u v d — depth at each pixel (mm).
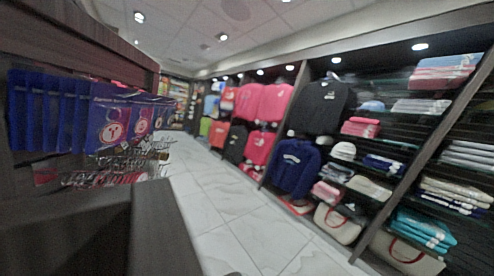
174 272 67
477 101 982
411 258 1057
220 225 1325
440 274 1063
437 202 888
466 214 812
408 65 1241
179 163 2476
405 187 953
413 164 949
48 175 183
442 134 850
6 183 140
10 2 124
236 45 2229
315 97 1458
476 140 985
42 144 144
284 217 1587
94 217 96
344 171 1253
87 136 151
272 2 1268
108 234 106
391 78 1318
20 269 83
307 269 1066
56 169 191
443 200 877
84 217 93
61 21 152
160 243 79
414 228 965
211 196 1727
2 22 122
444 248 866
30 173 166
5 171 137
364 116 1415
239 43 2146
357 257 1131
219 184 2029
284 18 1441
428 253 1059
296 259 1128
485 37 843
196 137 4230
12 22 127
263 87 2279
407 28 967
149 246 76
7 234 74
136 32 2408
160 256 72
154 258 71
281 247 1210
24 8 132
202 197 1678
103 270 115
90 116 146
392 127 1297
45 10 138
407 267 1067
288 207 1601
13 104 131
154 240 80
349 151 1237
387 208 1014
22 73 130
